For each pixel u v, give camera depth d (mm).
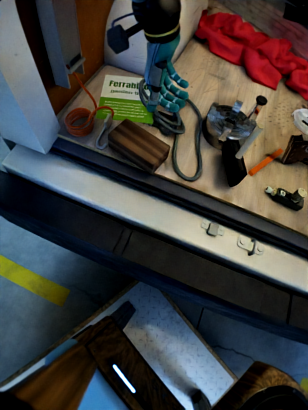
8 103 416
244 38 841
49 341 873
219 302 510
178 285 516
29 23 381
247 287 518
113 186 562
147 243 535
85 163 556
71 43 427
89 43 590
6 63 343
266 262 525
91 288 986
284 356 945
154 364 745
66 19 378
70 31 406
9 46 332
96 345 232
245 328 985
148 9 271
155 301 836
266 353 945
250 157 604
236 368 908
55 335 887
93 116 566
